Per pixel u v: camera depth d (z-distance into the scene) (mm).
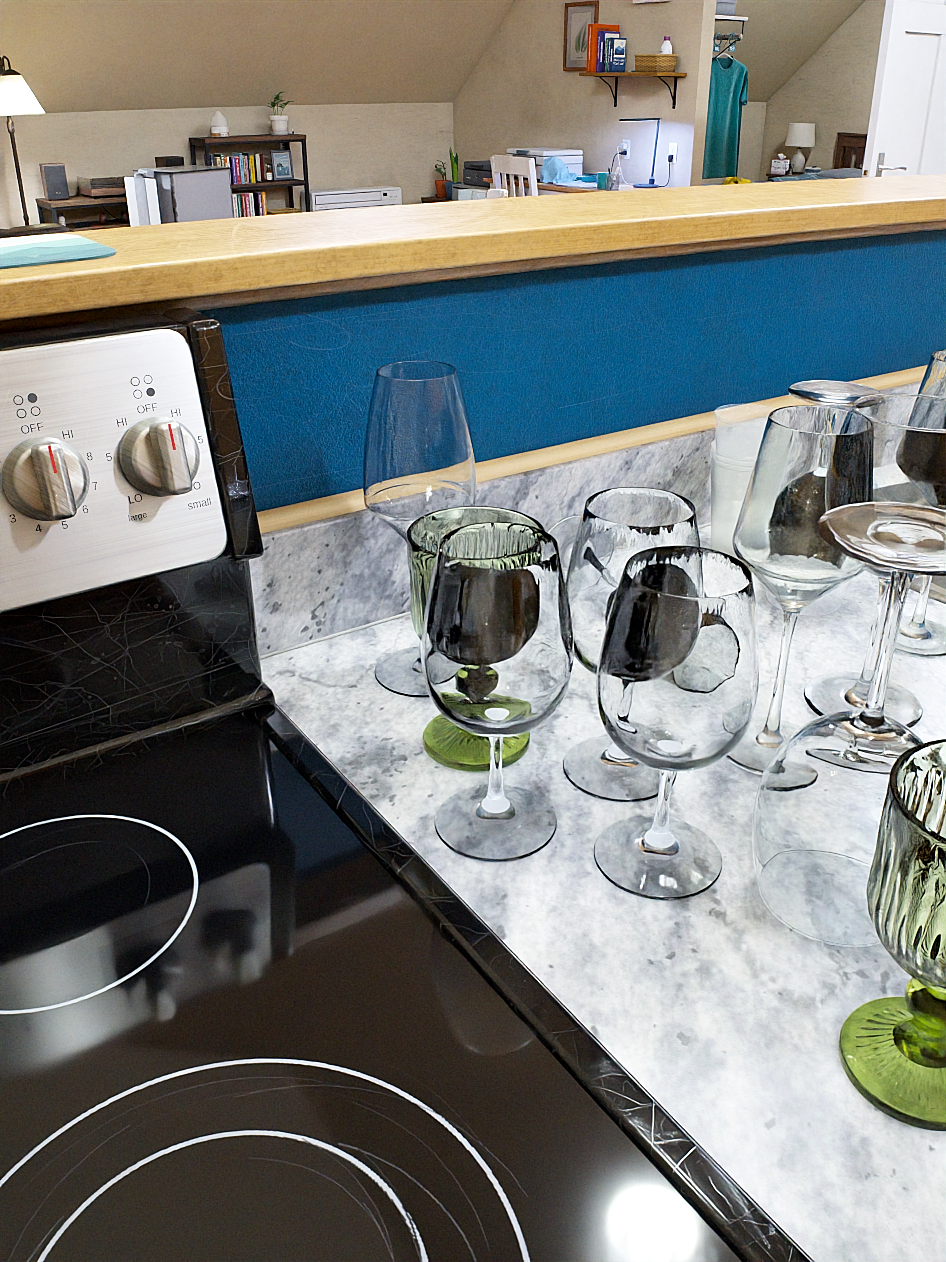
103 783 660
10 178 6495
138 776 667
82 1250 391
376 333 783
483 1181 419
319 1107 450
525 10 7022
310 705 754
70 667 657
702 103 6059
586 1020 500
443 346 820
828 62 9095
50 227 3516
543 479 907
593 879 589
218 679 724
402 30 6972
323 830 619
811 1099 459
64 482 566
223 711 715
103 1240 394
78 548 612
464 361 837
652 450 968
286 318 737
